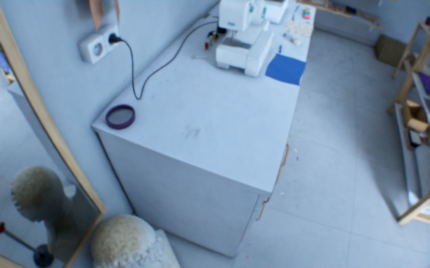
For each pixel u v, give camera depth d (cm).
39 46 50.5
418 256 115.4
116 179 104.5
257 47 96.1
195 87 92.4
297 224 133.9
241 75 98.2
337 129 183.3
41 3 46.4
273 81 96.6
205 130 78.7
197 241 121.5
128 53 86.2
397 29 252.9
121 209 115.8
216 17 135.0
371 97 212.7
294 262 119.4
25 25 44.7
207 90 91.4
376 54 270.0
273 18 130.9
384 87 225.6
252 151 73.9
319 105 200.6
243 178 67.8
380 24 242.8
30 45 48.0
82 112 73.4
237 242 101.5
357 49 274.8
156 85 92.7
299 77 99.3
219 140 76.3
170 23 106.3
